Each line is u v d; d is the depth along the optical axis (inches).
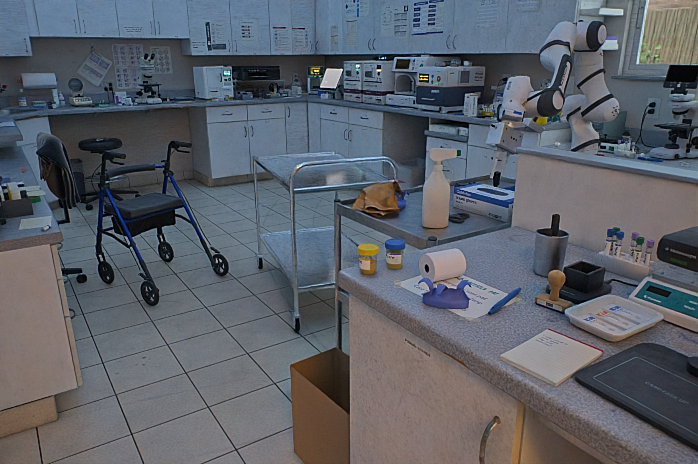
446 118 167.52
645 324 36.23
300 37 242.57
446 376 38.65
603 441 27.61
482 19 163.79
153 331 110.26
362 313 46.94
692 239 26.30
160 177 237.38
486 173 158.97
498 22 159.19
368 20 211.08
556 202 55.07
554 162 54.41
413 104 184.62
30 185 104.31
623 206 49.12
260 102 227.60
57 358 81.28
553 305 39.95
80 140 216.40
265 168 120.07
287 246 130.76
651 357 33.26
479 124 158.65
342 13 224.94
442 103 169.58
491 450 36.02
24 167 119.49
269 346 104.42
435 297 40.75
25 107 198.55
